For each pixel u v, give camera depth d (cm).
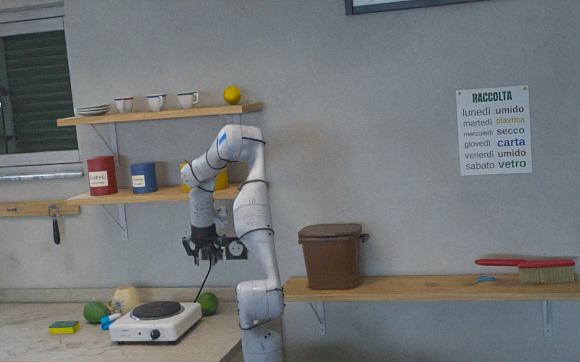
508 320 254.0
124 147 280.6
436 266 257.6
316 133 261.6
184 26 268.2
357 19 252.6
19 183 294.0
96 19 276.2
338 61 256.2
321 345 272.1
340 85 257.2
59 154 301.7
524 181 246.4
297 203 266.8
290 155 265.0
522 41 240.6
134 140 279.2
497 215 250.1
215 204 274.7
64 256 293.5
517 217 248.6
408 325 263.0
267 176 268.2
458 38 245.3
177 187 273.2
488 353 257.3
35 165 305.7
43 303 295.9
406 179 256.0
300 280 265.2
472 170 249.9
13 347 246.6
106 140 282.1
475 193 250.9
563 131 241.3
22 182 293.6
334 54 256.2
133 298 271.2
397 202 257.9
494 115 245.7
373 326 266.2
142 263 285.5
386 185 258.0
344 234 244.9
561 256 246.8
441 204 254.2
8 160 307.9
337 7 253.7
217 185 257.3
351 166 260.1
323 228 253.5
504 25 241.3
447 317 259.1
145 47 273.0
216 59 266.9
